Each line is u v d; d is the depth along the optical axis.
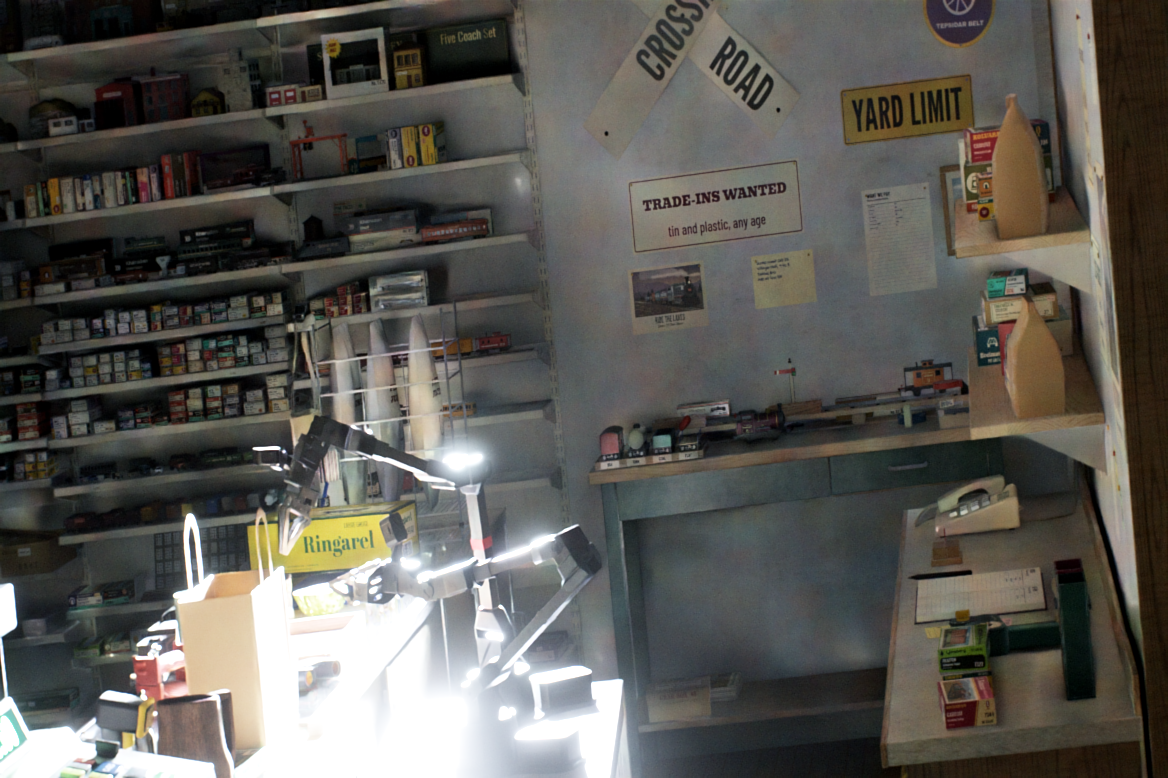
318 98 9.776
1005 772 5.263
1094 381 6.616
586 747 5.902
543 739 5.744
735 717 9.527
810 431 9.678
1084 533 6.995
